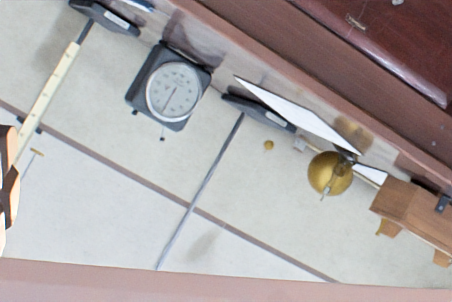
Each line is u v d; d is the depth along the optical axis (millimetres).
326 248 2770
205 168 2540
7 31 2222
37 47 2265
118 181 2418
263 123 2490
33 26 2254
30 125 2053
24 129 2047
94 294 104
